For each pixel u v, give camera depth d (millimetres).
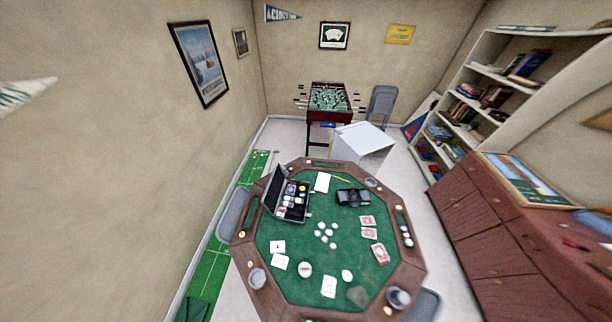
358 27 2020
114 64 655
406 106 2752
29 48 416
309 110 1826
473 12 1653
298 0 1890
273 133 2955
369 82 2552
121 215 757
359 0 1802
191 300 1184
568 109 962
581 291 656
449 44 1955
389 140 1435
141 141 846
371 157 1411
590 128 875
